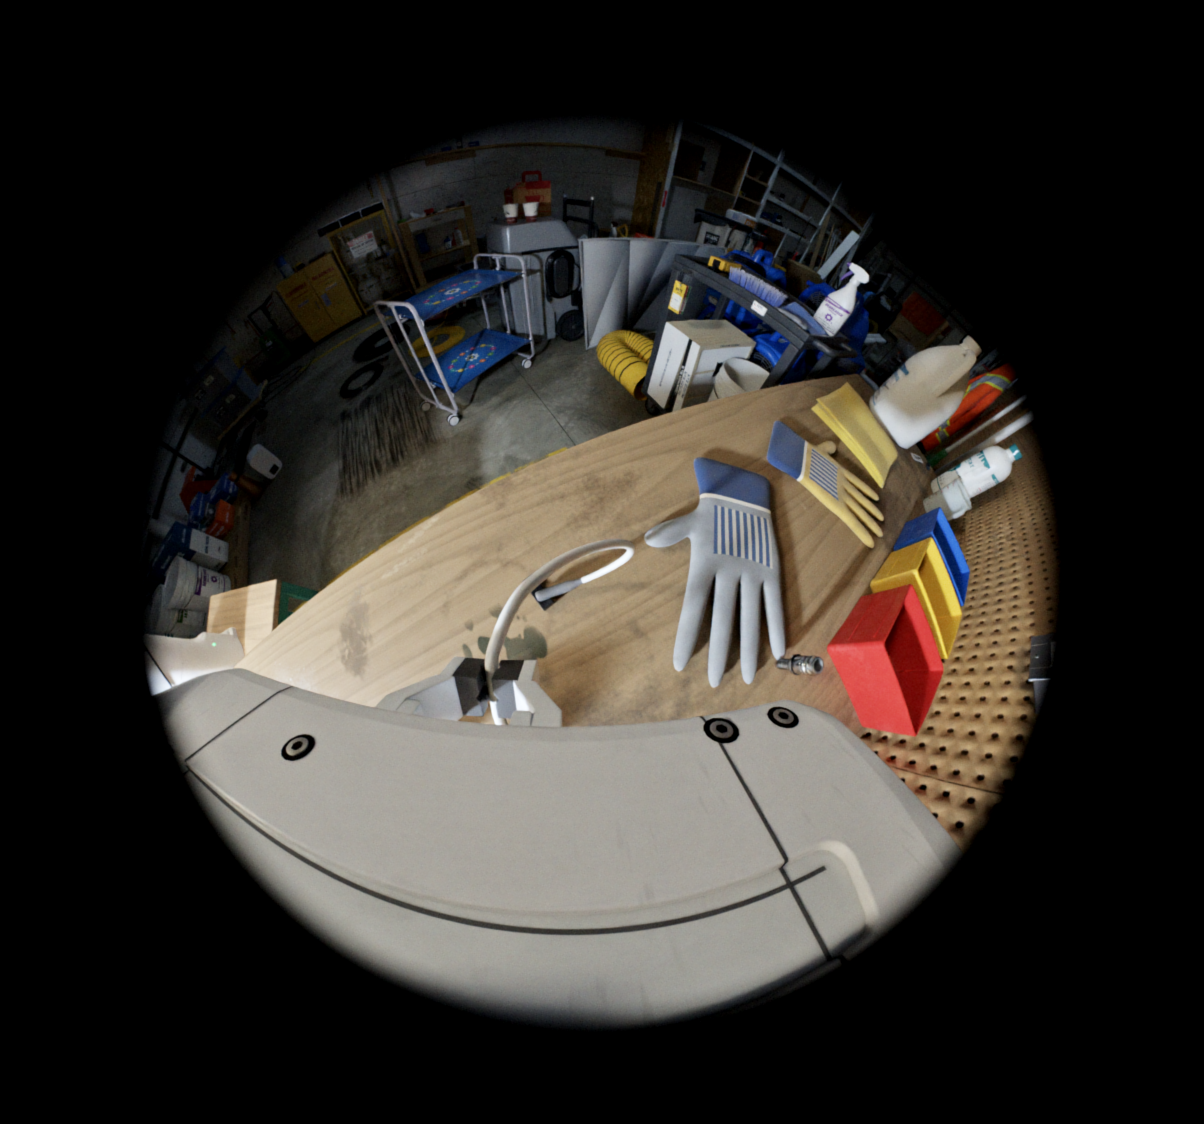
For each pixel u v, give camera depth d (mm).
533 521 250
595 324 1426
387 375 1430
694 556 241
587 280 1122
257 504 1075
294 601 957
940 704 151
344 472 1181
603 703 211
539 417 1347
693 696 217
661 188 1555
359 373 1419
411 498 1164
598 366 1515
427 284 1852
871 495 299
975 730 92
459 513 247
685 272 608
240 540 914
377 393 1372
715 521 249
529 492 258
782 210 2094
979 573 206
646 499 265
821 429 339
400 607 217
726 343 839
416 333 1608
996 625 132
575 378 1462
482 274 876
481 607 225
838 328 512
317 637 198
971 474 249
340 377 1436
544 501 256
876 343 1573
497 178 1175
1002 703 79
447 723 50
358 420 1296
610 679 217
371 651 203
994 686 98
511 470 1239
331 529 1084
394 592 220
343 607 210
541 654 218
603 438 283
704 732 50
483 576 232
